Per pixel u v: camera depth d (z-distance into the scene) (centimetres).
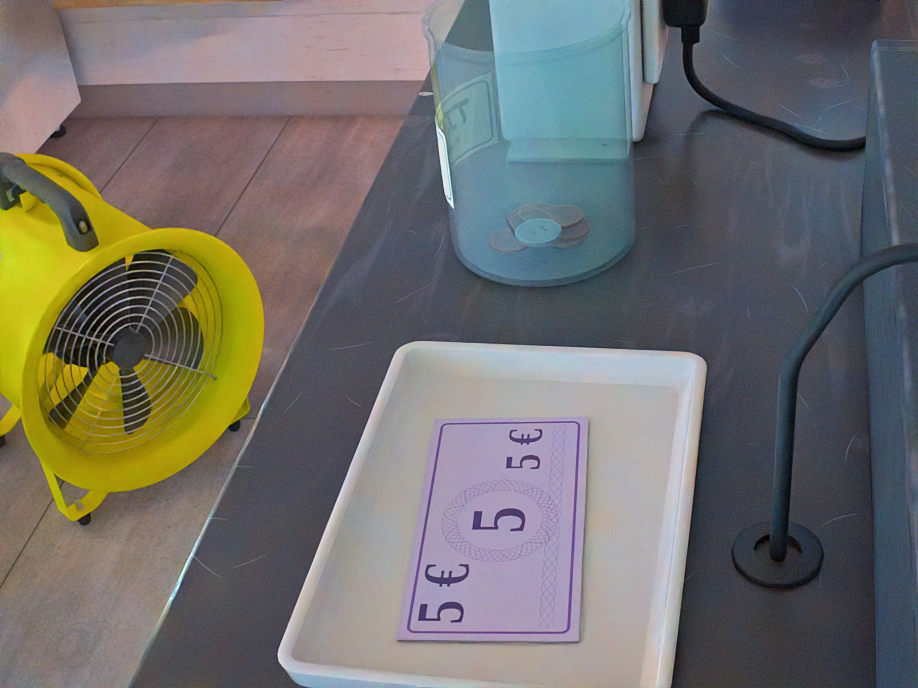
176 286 188.5
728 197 71.0
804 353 44.5
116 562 185.8
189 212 261.0
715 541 51.4
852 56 83.0
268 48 280.9
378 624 49.4
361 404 60.3
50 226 183.0
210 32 281.3
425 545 52.2
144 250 175.6
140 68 289.8
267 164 273.2
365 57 277.8
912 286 45.3
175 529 190.1
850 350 59.8
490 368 60.5
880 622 44.9
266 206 259.7
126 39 286.1
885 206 51.5
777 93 79.9
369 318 65.5
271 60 282.5
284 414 60.2
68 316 185.6
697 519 52.5
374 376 61.8
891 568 42.3
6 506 197.3
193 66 287.0
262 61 283.1
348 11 272.3
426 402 59.4
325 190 262.2
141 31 284.3
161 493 196.5
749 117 77.1
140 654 171.7
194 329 196.1
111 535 190.3
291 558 53.0
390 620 49.5
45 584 183.5
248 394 213.3
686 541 49.7
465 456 56.1
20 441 209.4
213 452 202.8
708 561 50.6
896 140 53.2
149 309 187.4
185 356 194.2
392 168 77.0
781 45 85.1
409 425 58.3
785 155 74.0
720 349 60.8
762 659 46.6
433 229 71.3
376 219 72.7
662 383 58.8
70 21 286.0
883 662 42.8
